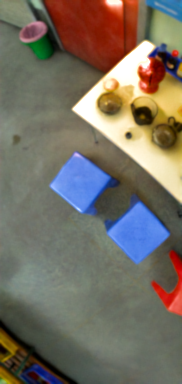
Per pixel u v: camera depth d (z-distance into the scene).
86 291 1.575
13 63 1.797
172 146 0.816
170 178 0.814
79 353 1.559
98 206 1.585
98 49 1.287
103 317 1.539
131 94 0.855
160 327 1.445
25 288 1.672
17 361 1.523
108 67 1.454
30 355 1.504
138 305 1.493
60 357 1.590
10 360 1.538
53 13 1.149
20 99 1.751
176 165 0.811
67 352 1.580
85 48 1.401
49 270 1.637
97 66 1.585
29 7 1.211
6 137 1.756
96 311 1.552
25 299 1.670
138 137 0.844
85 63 1.652
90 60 1.565
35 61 1.748
